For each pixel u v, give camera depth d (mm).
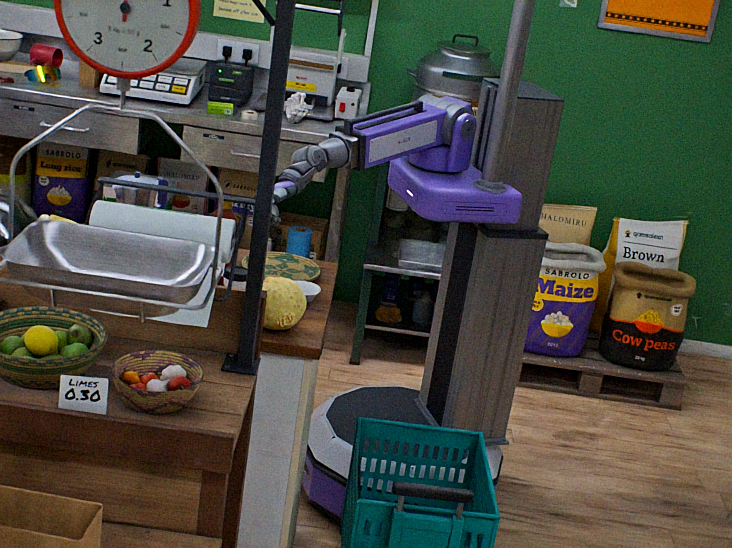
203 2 4446
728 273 4738
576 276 4193
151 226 2143
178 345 2403
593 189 4638
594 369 4263
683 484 3782
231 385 2276
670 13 4368
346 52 4488
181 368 2193
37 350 2158
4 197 2684
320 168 2602
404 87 4526
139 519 2118
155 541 2082
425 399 3461
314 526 3248
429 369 3435
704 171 4588
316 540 3185
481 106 3140
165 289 1714
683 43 4412
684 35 4388
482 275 3100
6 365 2103
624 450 3949
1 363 2107
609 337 4313
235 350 2401
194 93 4154
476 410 3272
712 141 4543
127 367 2197
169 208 4362
